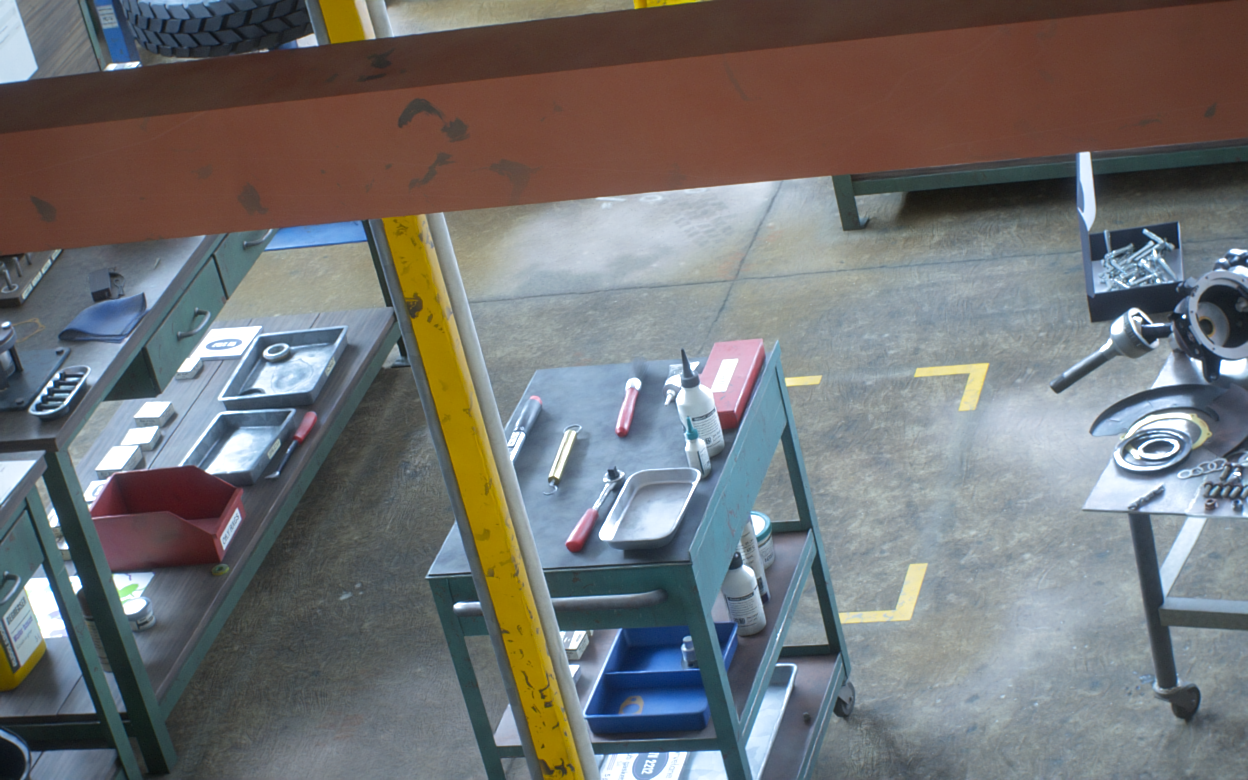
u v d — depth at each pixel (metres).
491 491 3.777
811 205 8.878
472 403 3.737
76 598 6.769
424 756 6.941
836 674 6.567
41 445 6.696
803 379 8.021
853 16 1.123
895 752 6.559
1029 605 6.914
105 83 1.235
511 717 6.163
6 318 7.253
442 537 7.748
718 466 5.978
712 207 9.011
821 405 7.887
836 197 8.647
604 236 9.007
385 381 8.537
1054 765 6.395
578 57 1.147
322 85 1.181
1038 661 6.723
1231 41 1.069
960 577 7.073
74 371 6.877
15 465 6.592
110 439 8.246
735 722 5.892
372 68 1.184
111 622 6.927
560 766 3.961
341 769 6.970
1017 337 7.959
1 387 6.899
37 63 8.108
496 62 1.161
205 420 8.216
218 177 1.199
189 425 8.212
